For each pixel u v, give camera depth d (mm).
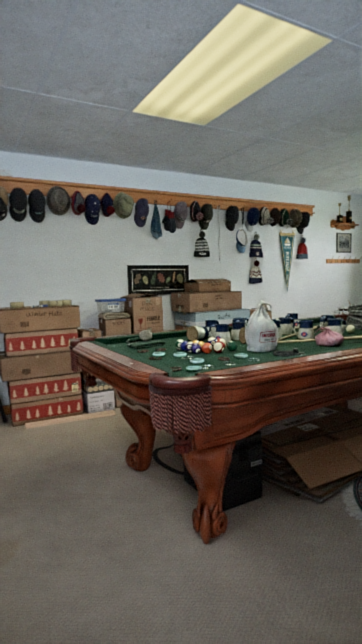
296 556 1657
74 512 2029
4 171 3501
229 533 1822
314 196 5331
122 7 1731
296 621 1341
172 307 4303
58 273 3788
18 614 1405
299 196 5202
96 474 2430
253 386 1496
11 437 3076
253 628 1319
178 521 1925
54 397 3430
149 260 4233
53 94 2493
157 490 2220
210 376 1428
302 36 1975
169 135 3240
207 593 1474
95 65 2180
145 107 2715
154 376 1425
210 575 1564
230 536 1800
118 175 4008
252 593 1467
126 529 1874
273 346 2121
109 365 1757
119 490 2233
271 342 2107
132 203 3950
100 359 1884
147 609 1409
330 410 2823
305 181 4893
